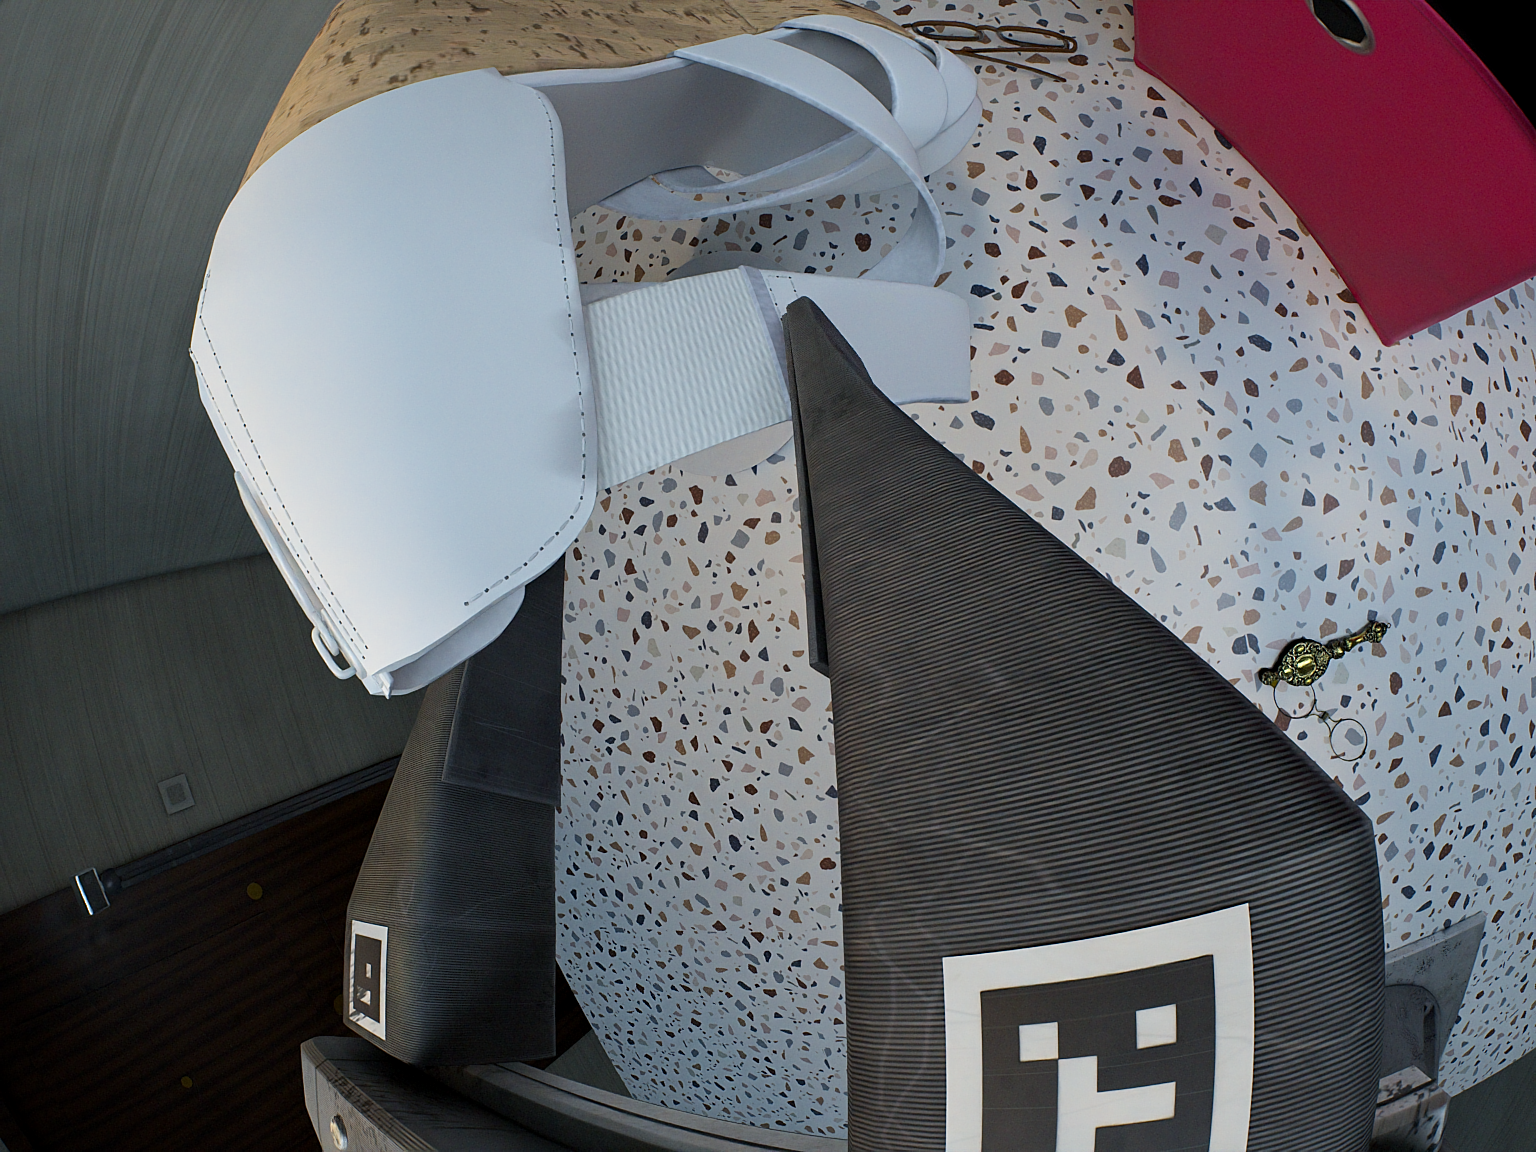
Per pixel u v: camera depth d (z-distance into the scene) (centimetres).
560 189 6.5
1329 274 19.6
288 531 6.3
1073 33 22.7
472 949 8.0
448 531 6.3
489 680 9.7
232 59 23.3
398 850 8.5
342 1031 126.4
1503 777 16.1
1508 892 14.5
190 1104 84.1
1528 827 13.5
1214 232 23.9
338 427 5.8
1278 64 9.5
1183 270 26.3
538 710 10.3
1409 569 21.3
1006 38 25.0
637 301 7.4
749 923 59.3
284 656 141.8
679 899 64.0
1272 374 24.9
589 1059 179.4
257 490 6.3
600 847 69.1
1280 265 21.8
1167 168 24.0
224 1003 103.8
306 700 144.4
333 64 6.1
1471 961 16.1
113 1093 68.4
